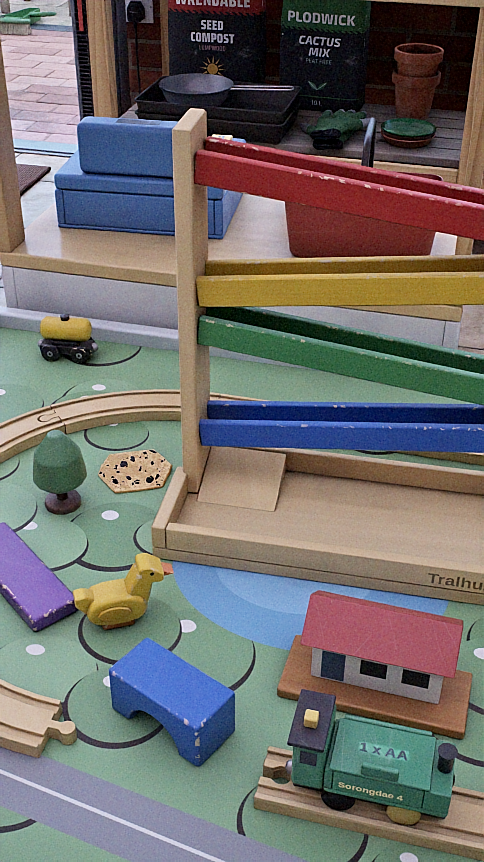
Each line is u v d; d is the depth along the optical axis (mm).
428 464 918
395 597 773
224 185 702
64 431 951
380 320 1042
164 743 657
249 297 748
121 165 1122
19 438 932
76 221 1165
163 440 947
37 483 834
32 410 988
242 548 782
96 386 1027
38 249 1121
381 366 758
